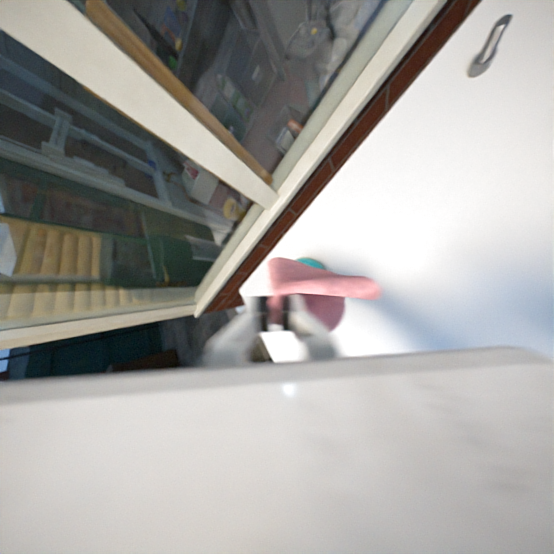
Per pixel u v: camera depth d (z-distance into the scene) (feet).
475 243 0.933
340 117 1.373
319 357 0.174
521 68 0.853
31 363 7.793
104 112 4.974
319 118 1.499
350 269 1.365
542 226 0.798
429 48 1.270
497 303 0.876
